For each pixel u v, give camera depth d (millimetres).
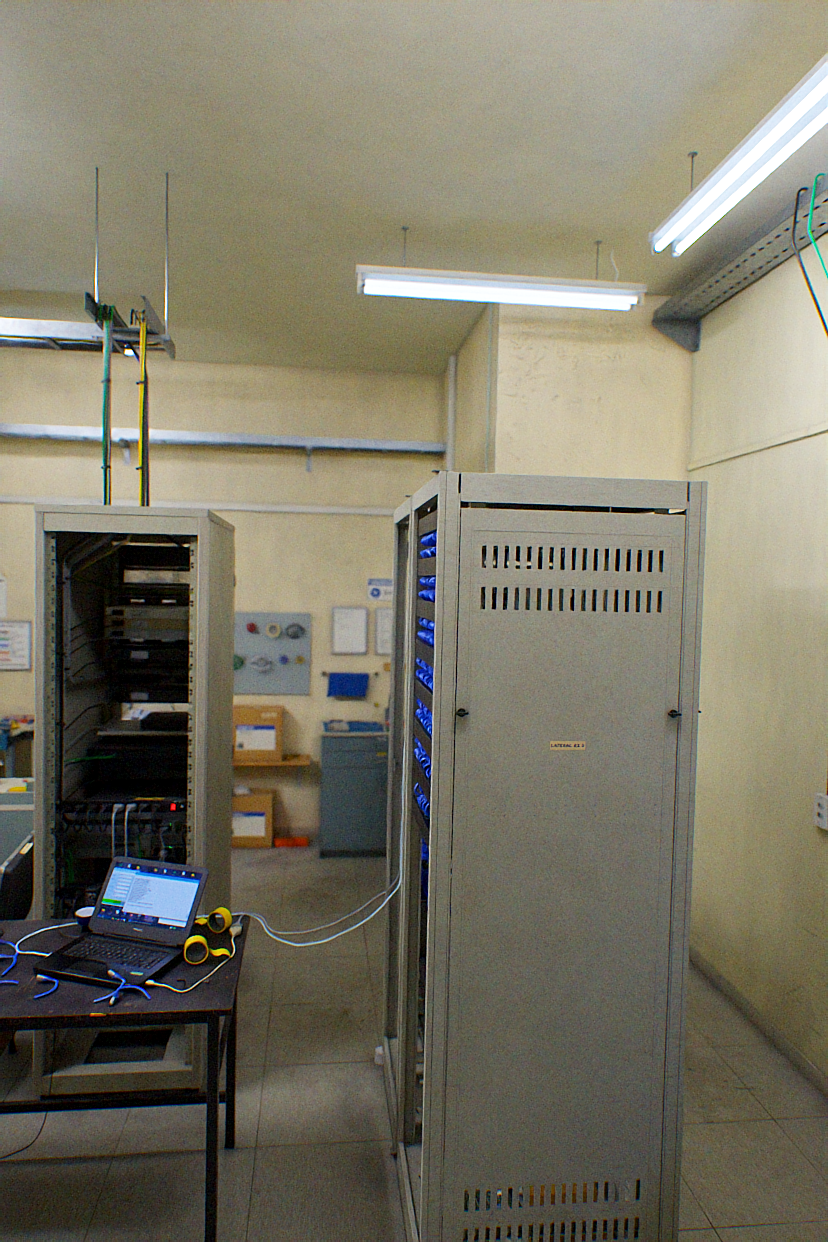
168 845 3133
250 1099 2934
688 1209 2466
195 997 2174
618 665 2021
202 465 5719
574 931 2043
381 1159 2646
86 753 3199
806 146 2748
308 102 2558
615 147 2779
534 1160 2061
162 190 3165
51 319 4809
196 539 2855
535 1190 2065
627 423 4200
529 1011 2040
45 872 2853
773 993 3386
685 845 2064
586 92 2474
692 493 2020
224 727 3485
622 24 2172
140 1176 2549
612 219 3324
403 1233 2350
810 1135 2814
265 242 3631
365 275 3414
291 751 5887
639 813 2046
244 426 5738
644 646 2026
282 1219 2391
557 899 2033
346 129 2706
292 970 3904
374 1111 2884
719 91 2454
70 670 3173
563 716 2012
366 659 5916
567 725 2014
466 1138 2038
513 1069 2042
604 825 2038
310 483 5809
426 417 5878
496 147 2796
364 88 2479
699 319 4152
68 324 3113
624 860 2048
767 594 3482
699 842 4052
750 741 3596
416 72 2395
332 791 5438
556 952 2040
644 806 2047
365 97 2525
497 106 2556
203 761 2866
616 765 2033
